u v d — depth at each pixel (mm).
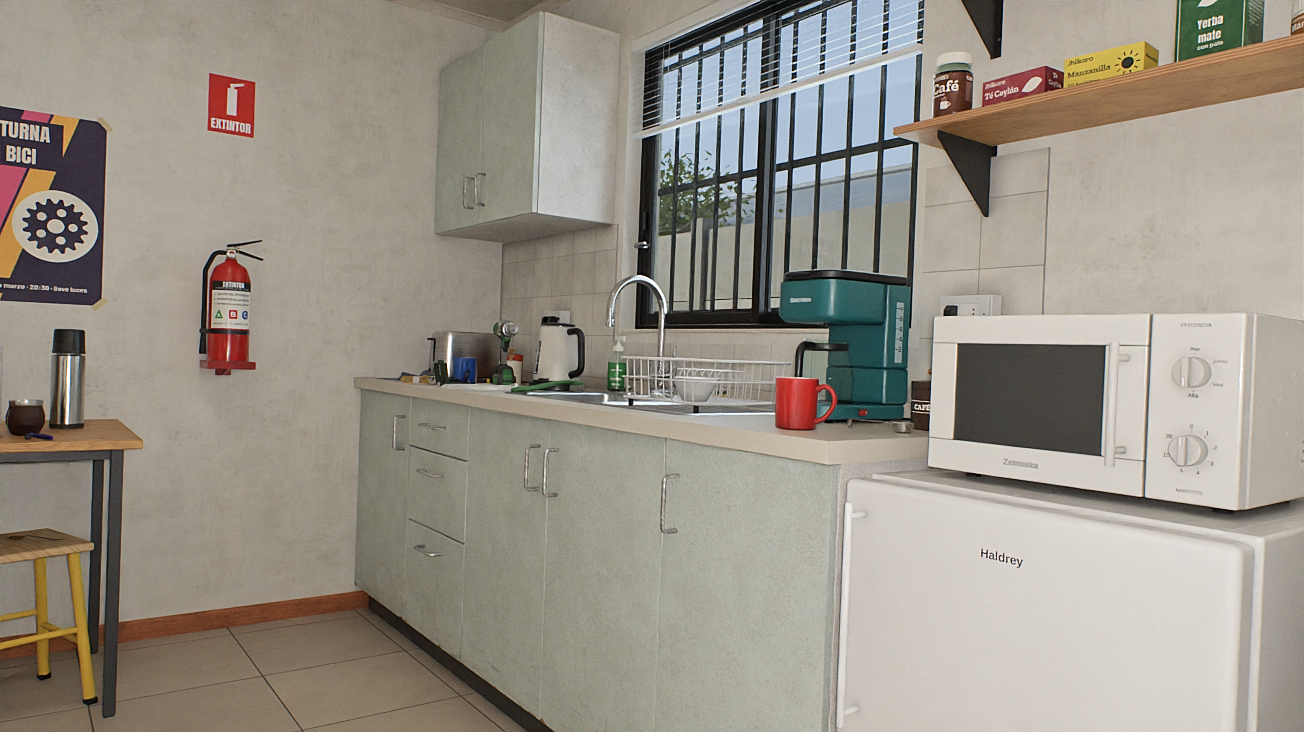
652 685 1801
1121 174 1644
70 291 2801
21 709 2363
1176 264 1563
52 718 2315
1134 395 1162
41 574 2526
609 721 1925
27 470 2749
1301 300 1410
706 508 1677
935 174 1967
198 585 3049
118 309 2882
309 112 3221
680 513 1741
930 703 1235
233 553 3113
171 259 2969
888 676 1294
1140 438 1155
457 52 3557
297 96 3195
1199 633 960
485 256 3659
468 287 3618
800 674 1469
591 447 2012
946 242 1940
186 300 3000
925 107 2003
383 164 3391
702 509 1686
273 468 3185
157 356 2953
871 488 1329
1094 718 1050
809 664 1453
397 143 3421
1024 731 1121
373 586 3172
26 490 2749
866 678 1327
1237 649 937
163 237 2953
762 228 2526
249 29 3092
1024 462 1281
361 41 3326
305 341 3238
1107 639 1039
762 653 1544
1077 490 1298
